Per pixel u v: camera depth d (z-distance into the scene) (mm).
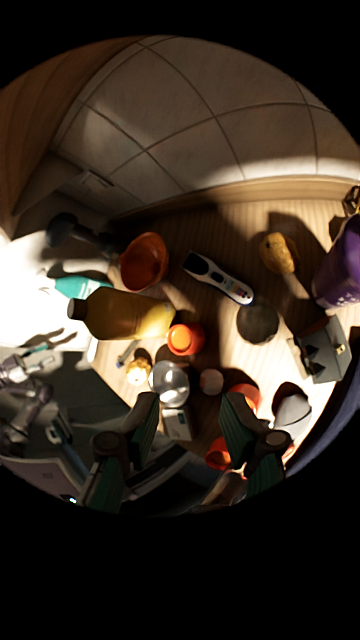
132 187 383
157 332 298
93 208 552
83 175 348
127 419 55
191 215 405
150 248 405
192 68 74
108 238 488
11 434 195
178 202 388
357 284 56
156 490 727
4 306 360
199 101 128
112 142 238
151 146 237
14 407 574
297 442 93
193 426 235
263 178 227
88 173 333
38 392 410
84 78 78
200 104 133
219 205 350
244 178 251
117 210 535
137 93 130
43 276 391
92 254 581
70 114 164
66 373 899
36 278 379
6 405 533
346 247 63
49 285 409
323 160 114
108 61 64
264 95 77
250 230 287
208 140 195
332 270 92
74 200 498
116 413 1245
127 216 542
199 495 410
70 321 535
